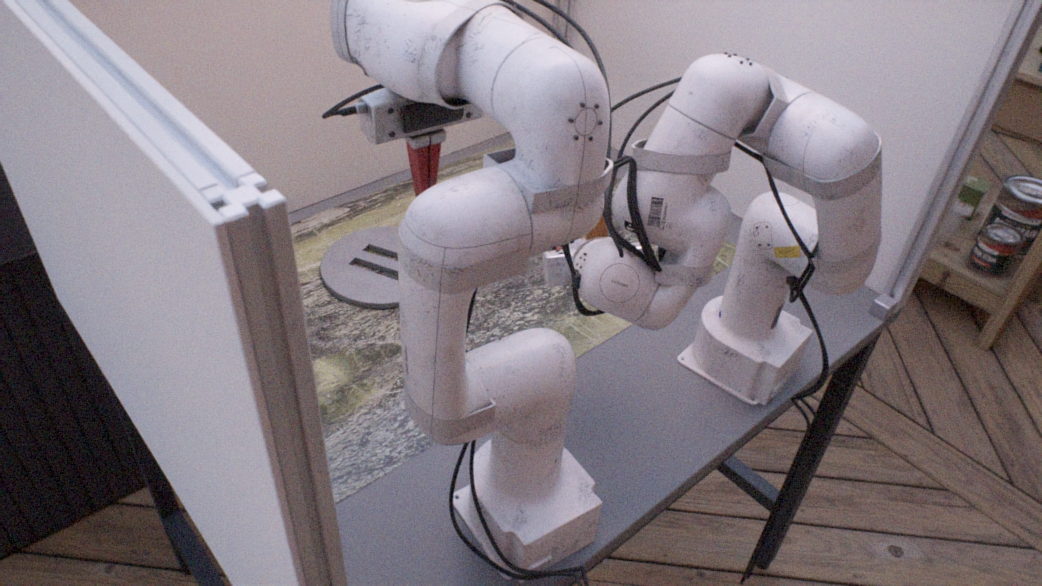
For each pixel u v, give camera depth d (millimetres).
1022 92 1979
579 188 602
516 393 721
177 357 545
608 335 1177
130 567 1671
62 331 1484
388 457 983
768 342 1067
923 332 2370
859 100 1183
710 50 1355
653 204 793
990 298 2241
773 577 1712
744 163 1391
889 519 1839
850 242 831
